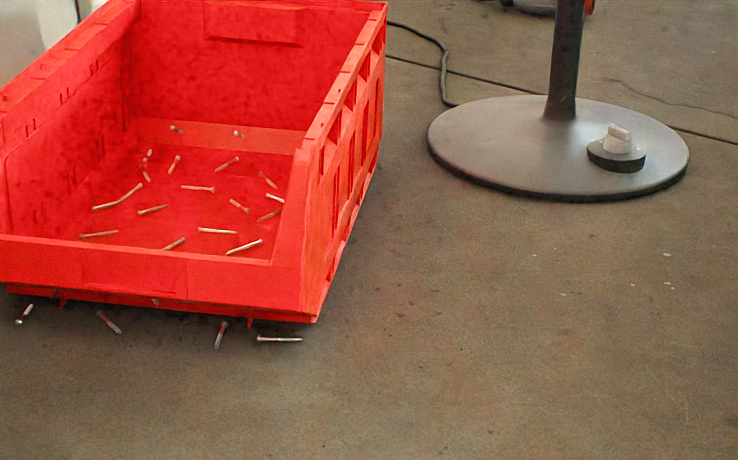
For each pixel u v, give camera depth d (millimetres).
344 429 1107
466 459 1075
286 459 1066
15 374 1165
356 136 1416
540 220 1492
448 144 1638
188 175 1541
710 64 2018
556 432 1115
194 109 1619
